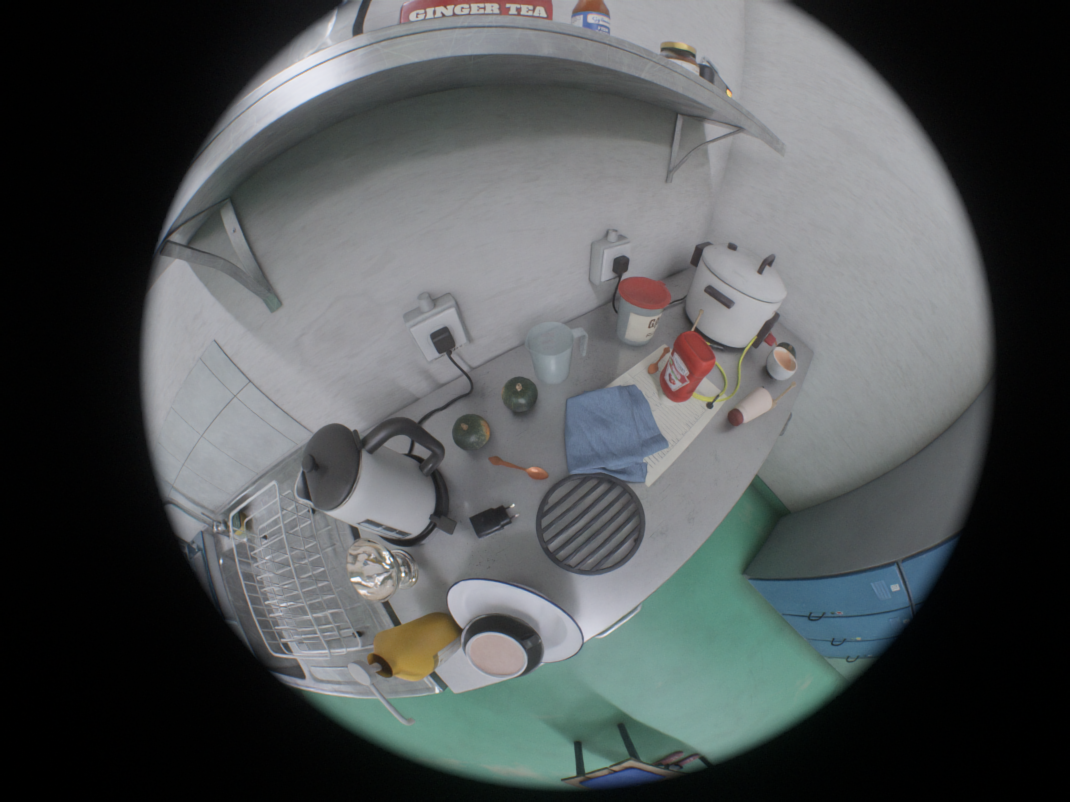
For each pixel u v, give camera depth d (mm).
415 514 301
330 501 179
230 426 183
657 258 743
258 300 176
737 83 327
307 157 124
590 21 97
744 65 262
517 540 355
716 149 519
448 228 337
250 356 196
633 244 630
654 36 185
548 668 594
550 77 183
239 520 183
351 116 124
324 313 278
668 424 491
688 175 548
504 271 462
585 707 418
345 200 205
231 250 101
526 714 370
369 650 160
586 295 662
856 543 334
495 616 246
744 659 473
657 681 503
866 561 228
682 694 407
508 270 466
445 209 313
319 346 298
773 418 491
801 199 454
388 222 270
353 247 256
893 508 255
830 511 619
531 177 355
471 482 413
